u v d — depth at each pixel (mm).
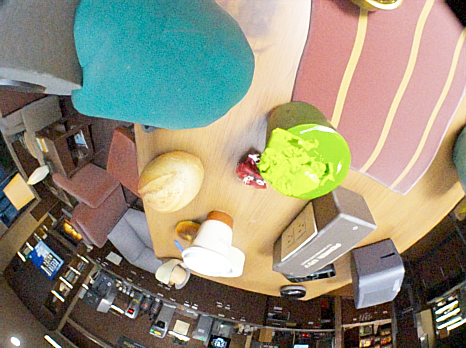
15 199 773
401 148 169
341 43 126
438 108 104
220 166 285
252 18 140
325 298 2762
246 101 209
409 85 115
